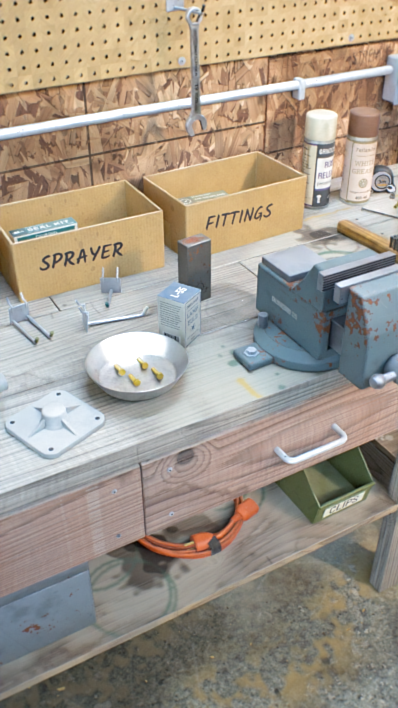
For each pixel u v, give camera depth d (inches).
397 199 63.36
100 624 49.90
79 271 50.10
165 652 60.90
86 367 40.40
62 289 50.18
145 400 40.45
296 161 64.52
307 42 57.66
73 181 54.92
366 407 46.08
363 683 58.43
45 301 49.41
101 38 49.42
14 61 47.37
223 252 55.24
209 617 63.69
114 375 41.55
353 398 44.87
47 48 47.99
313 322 40.59
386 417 47.83
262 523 57.36
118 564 54.14
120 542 40.83
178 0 50.60
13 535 36.39
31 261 47.93
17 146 51.41
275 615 63.80
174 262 53.97
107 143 54.71
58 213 54.27
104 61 50.34
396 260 53.22
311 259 43.47
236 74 57.14
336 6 57.28
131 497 39.34
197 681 58.71
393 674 59.04
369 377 37.78
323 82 60.29
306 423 43.78
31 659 47.72
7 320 47.44
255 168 61.37
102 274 49.47
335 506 56.79
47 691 58.06
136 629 49.58
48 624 47.44
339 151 66.40
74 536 38.67
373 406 46.42
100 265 50.66
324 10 56.93
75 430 37.92
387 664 59.79
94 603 51.32
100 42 49.53
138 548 55.38
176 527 57.09
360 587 66.15
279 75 59.10
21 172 52.53
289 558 54.72
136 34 50.48
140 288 50.91
